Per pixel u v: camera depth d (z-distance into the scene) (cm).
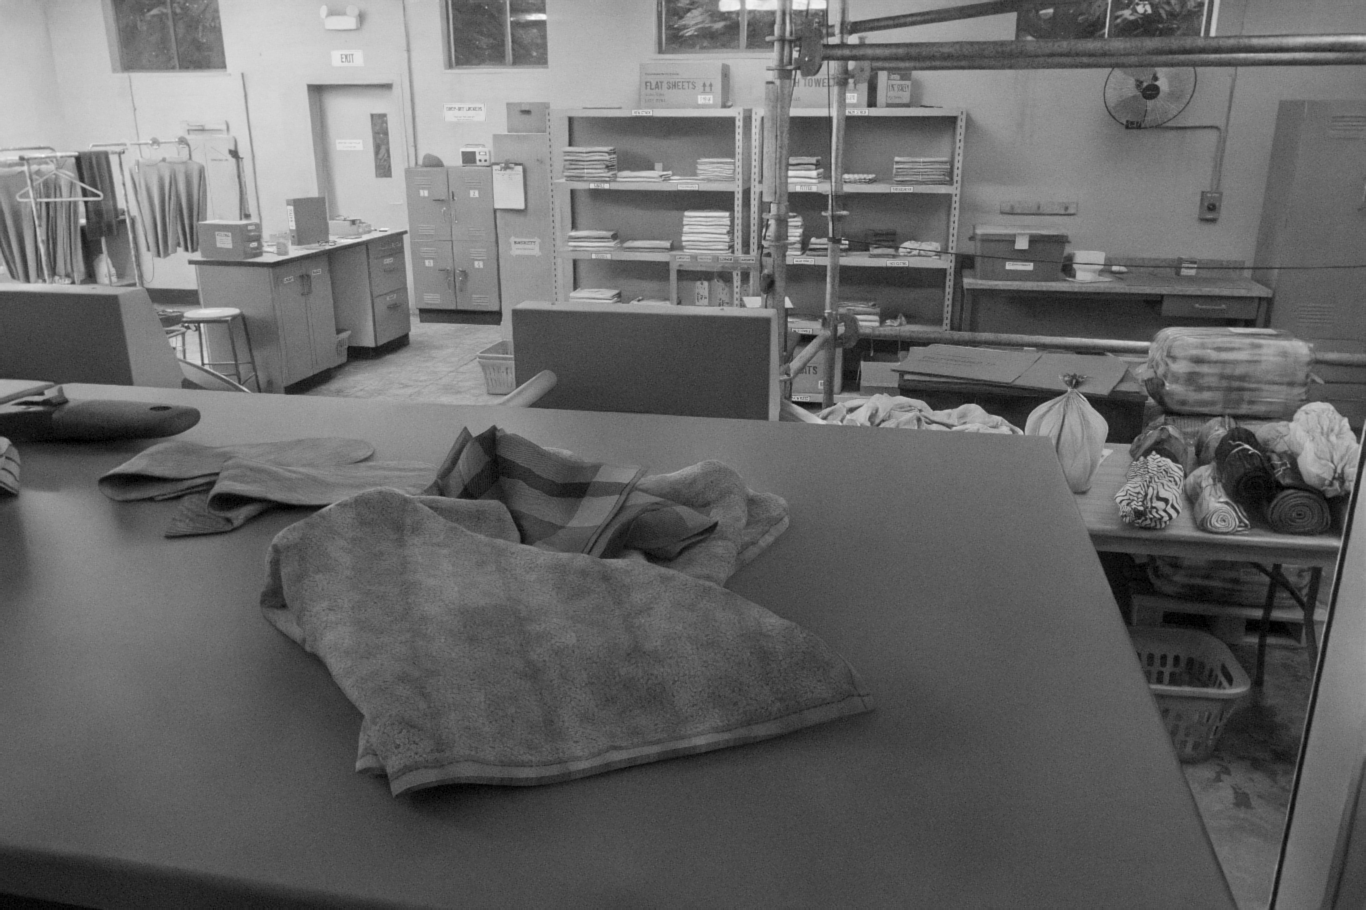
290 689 46.9
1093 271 614.5
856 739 43.1
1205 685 354.7
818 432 83.8
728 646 45.1
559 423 86.5
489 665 44.4
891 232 662.3
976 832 37.5
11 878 37.3
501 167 723.9
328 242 748.3
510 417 88.2
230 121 985.2
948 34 639.7
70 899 37.0
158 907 36.2
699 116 683.8
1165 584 387.1
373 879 35.3
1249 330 399.4
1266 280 616.4
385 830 37.7
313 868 35.9
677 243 711.5
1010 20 630.6
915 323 674.6
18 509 68.2
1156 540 285.0
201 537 63.7
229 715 44.9
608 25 678.4
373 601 48.1
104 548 62.1
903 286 689.6
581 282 733.3
